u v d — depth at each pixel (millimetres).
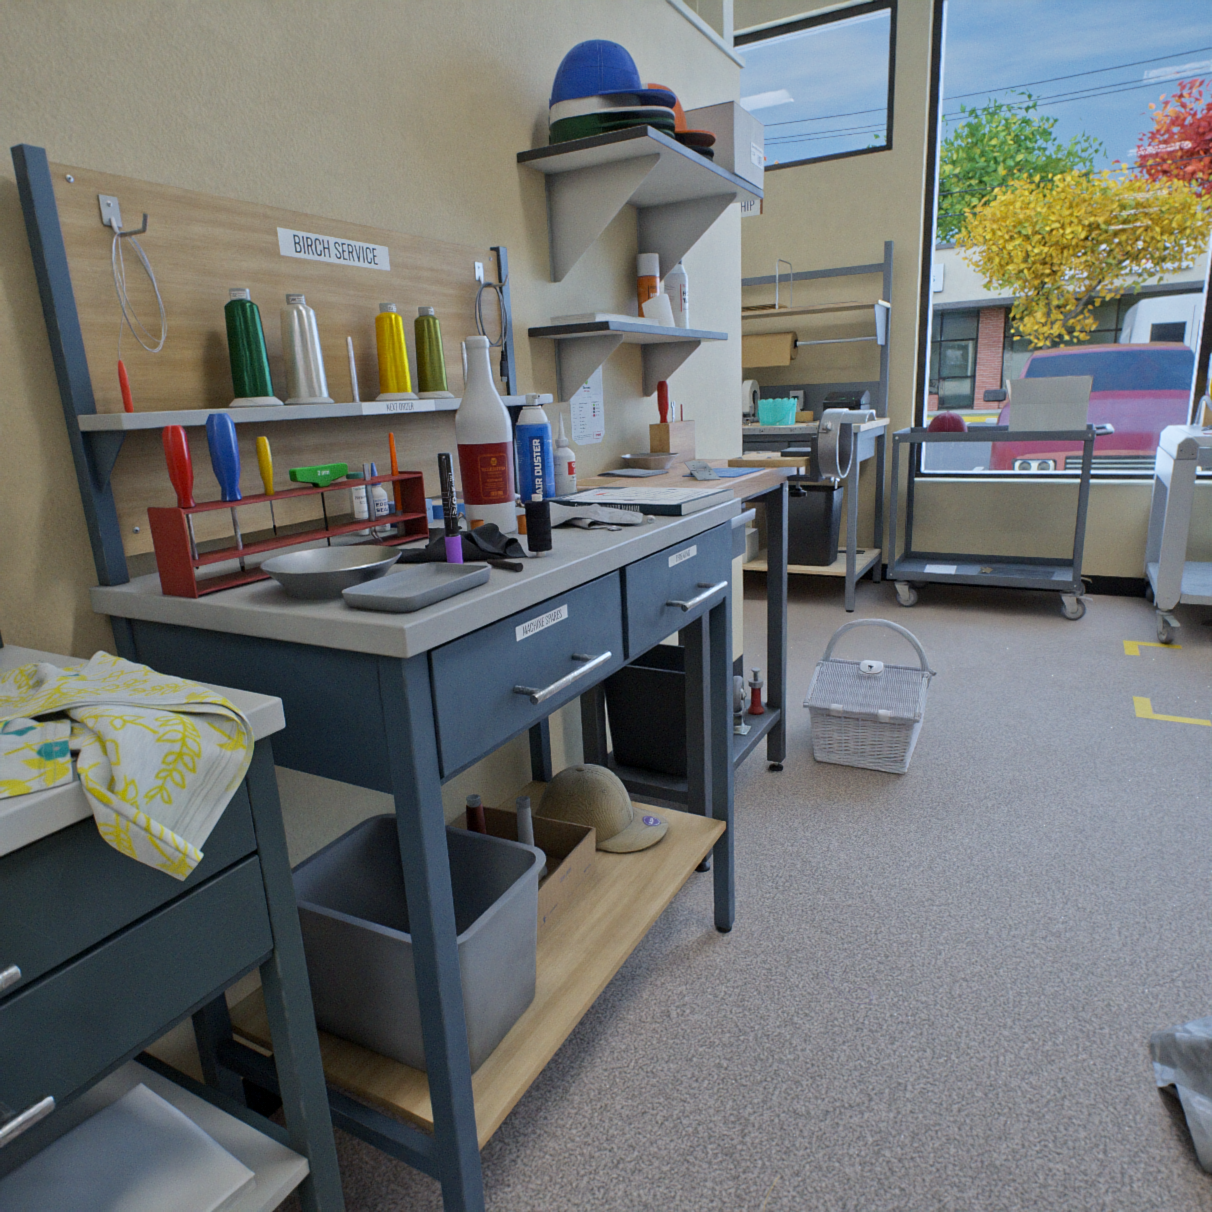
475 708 876
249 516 1155
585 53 1610
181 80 1060
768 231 4484
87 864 577
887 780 2330
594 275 1992
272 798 714
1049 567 4099
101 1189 748
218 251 1081
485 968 1040
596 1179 1189
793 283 4486
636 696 1966
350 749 849
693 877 1911
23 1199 742
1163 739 2504
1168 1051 1337
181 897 648
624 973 1607
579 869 1428
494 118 1615
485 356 1179
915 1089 1314
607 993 1556
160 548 911
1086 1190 1140
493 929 1044
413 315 1406
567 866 1383
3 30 884
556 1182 1187
